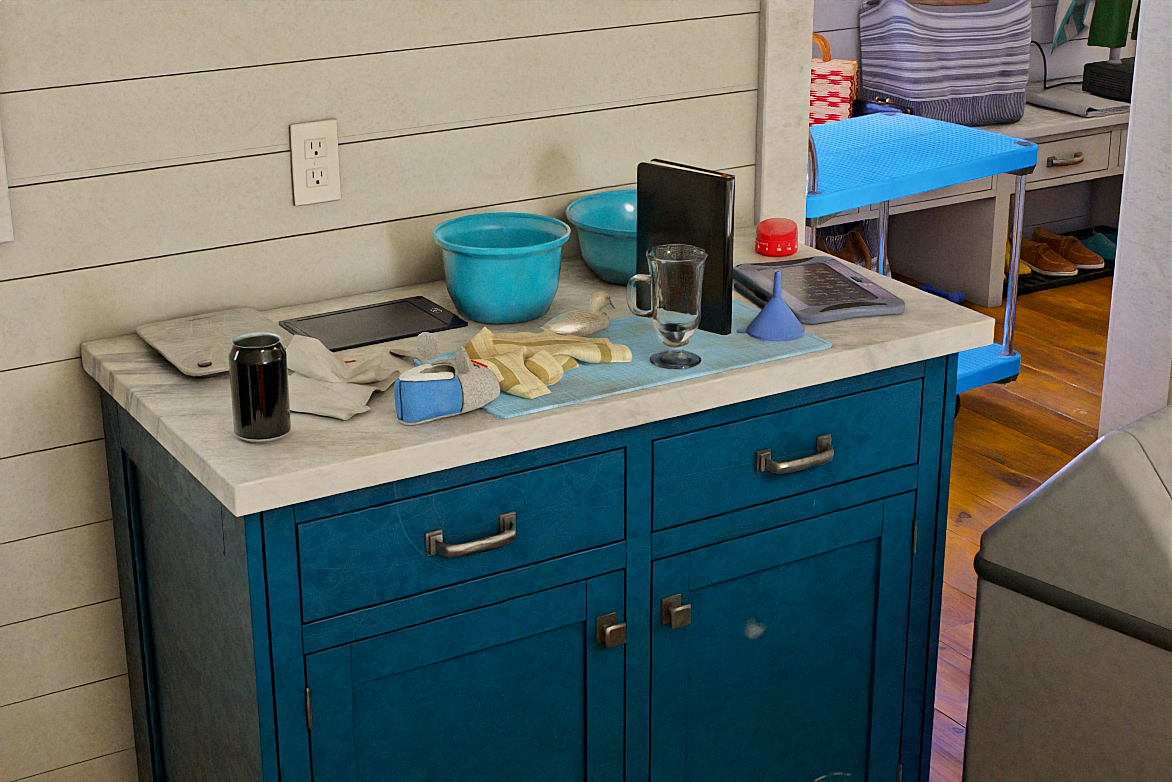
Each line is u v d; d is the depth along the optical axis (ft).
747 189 9.864
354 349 8.103
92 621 8.648
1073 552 7.978
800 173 9.930
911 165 13.952
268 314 8.560
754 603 8.390
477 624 7.593
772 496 8.218
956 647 11.858
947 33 17.529
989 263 18.166
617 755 8.201
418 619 7.434
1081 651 8.074
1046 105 18.584
